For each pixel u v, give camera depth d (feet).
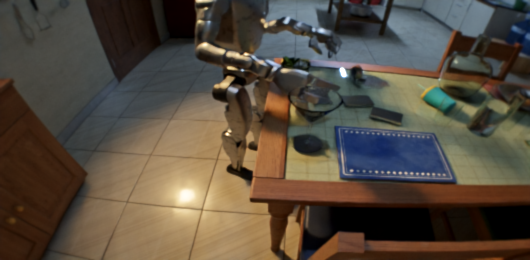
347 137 2.473
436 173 2.163
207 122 6.161
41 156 3.399
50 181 3.592
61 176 3.845
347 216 2.821
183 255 3.768
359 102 2.873
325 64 3.625
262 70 2.311
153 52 9.168
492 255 1.318
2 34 3.381
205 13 2.337
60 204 3.795
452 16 12.615
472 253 1.231
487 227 2.752
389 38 11.077
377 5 16.447
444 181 2.096
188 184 4.816
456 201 1.956
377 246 1.186
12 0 3.331
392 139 2.474
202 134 5.847
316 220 2.778
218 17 2.405
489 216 2.789
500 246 1.151
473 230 4.147
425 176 2.136
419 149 2.383
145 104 6.655
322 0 16.432
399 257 1.349
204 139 5.730
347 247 1.125
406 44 10.661
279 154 2.305
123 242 3.841
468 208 3.216
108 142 5.555
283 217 2.569
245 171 4.918
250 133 5.919
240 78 3.440
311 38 3.155
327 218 2.799
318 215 2.826
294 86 2.294
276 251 3.806
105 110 6.442
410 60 9.339
